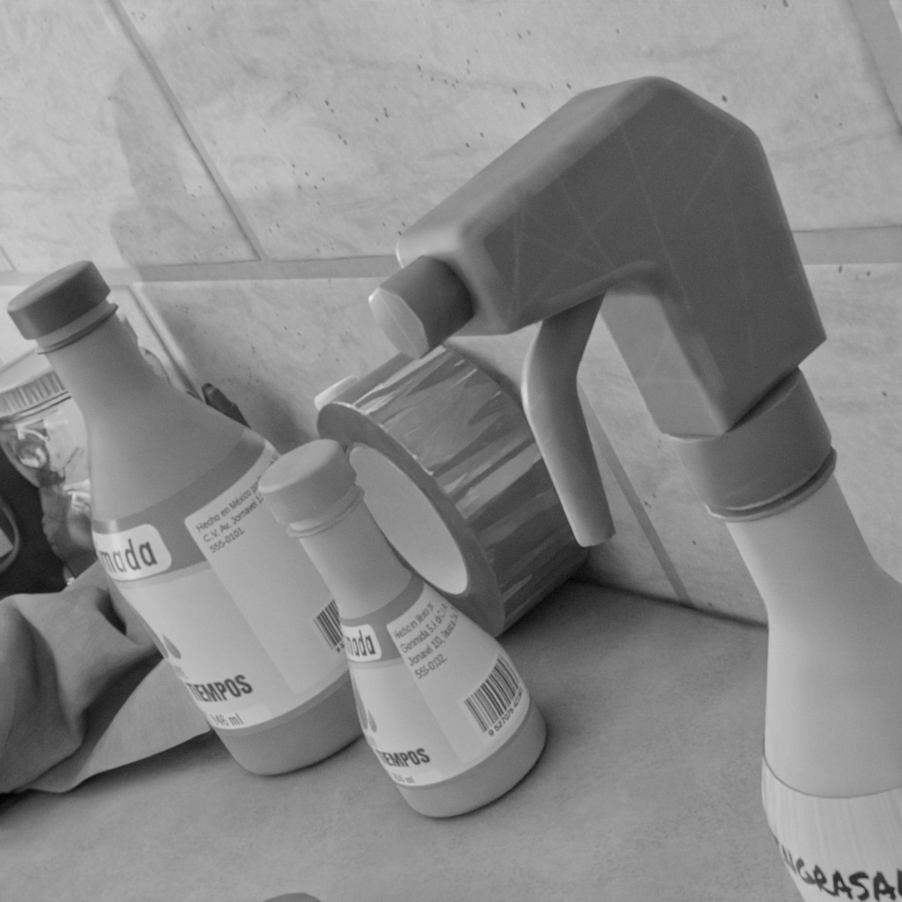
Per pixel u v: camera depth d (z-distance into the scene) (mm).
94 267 629
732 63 441
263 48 650
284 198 723
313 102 645
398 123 602
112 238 947
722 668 594
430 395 651
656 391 336
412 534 726
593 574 713
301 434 899
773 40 423
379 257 689
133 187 867
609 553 688
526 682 652
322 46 612
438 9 536
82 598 761
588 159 302
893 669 350
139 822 701
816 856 362
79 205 957
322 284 750
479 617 689
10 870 718
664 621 643
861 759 351
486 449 641
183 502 627
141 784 732
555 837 551
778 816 372
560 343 310
